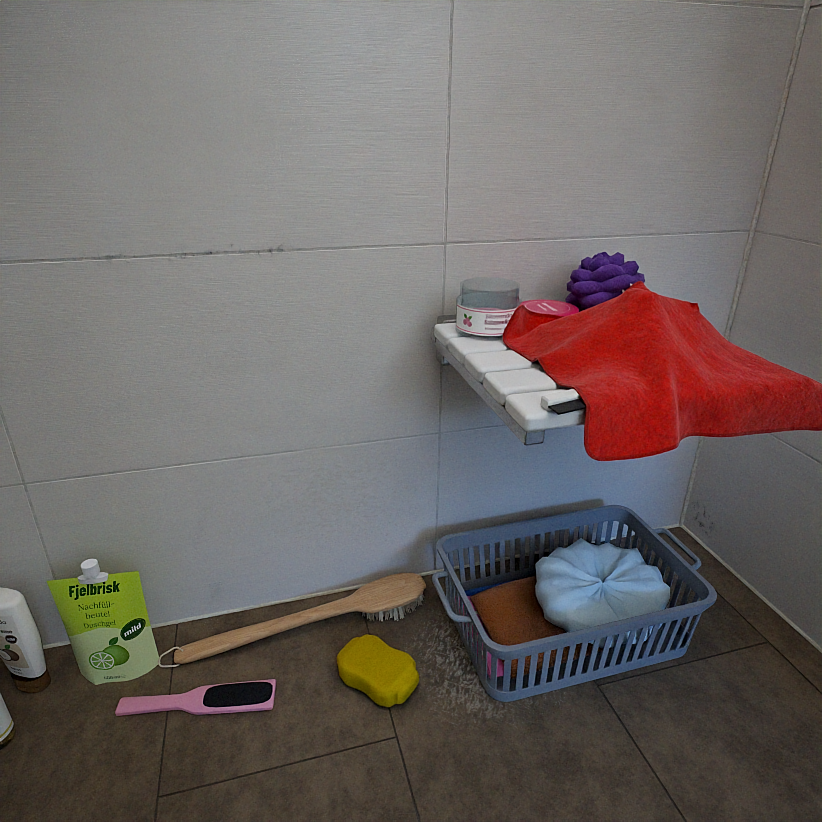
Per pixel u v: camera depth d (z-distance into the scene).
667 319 0.653
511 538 1.019
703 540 1.145
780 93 0.872
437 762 0.761
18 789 0.735
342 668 0.851
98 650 0.846
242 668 0.896
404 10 0.704
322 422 0.900
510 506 1.067
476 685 0.865
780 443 0.949
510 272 0.878
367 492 0.974
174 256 0.750
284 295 0.806
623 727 0.803
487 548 1.094
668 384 0.593
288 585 1.010
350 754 0.772
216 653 0.906
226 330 0.805
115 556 0.902
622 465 1.096
